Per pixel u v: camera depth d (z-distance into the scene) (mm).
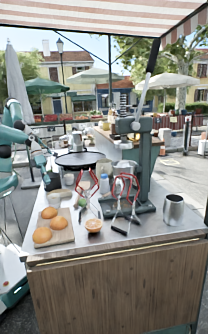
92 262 648
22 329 1274
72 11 1521
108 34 1942
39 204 1004
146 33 1963
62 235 724
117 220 828
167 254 690
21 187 3472
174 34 1817
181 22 1652
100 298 707
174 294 764
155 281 724
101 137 1829
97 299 706
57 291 664
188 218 813
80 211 915
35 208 966
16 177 1366
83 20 1680
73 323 726
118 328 776
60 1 1372
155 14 1550
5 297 1306
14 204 2954
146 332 814
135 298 736
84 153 1607
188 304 798
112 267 669
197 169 3973
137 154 1200
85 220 841
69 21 1710
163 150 5077
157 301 762
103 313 735
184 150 4951
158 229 755
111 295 711
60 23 1761
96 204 971
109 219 838
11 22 1773
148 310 770
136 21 1682
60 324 717
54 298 672
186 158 4755
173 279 736
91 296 697
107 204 957
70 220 816
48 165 1668
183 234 719
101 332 768
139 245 687
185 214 843
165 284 738
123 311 749
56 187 1144
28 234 770
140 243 686
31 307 1412
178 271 727
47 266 637
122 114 787
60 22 1739
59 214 866
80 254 658
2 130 932
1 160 1322
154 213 864
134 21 1683
